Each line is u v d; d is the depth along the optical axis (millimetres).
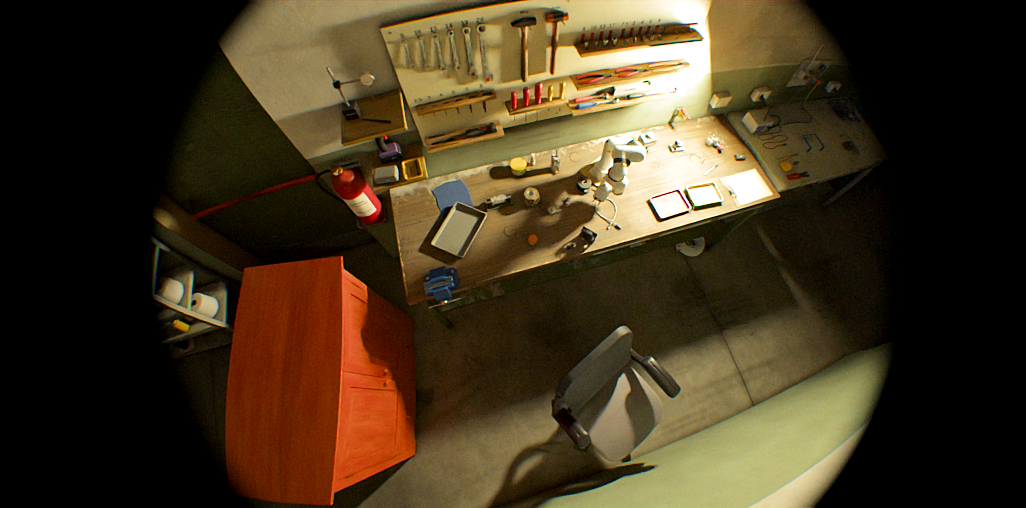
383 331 1917
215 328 2055
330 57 1181
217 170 1637
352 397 1427
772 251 2832
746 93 2129
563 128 1972
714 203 1963
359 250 2805
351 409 1404
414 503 2067
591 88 1568
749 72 1938
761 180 2037
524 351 2485
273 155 1710
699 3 1378
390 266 2749
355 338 1546
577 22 1340
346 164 1580
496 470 2164
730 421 2181
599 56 1534
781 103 2342
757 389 2366
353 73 1276
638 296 2662
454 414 2306
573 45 1441
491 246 1837
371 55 1235
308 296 1436
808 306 2626
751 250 2833
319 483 1138
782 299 2652
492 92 1525
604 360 1617
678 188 1976
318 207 2218
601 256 2581
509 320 2577
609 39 1456
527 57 1418
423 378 2401
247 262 2316
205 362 2385
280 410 1240
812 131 2240
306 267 1492
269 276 1472
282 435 1201
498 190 1985
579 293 2668
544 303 2633
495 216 1913
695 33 1503
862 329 2534
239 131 1496
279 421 1222
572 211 1930
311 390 1277
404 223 1891
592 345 2506
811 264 2783
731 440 1792
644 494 1509
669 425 2279
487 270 1780
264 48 1043
